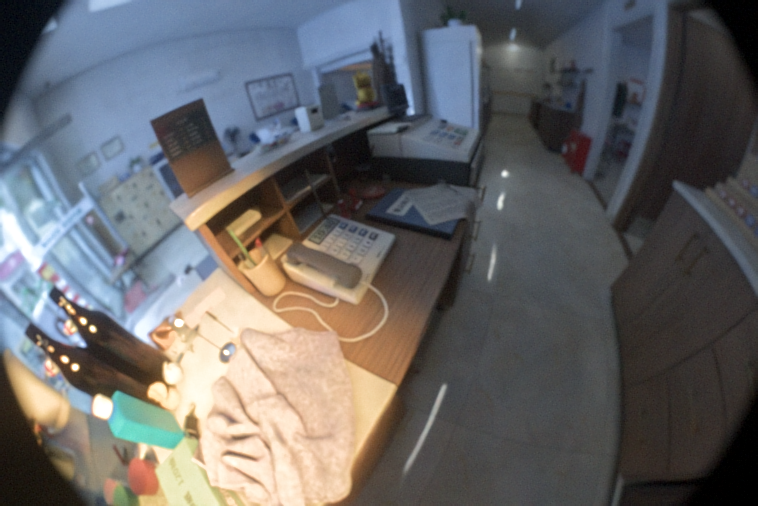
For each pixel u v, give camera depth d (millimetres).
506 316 1088
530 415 652
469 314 1153
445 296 1084
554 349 858
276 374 290
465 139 711
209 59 2543
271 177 461
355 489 367
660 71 478
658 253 532
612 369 643
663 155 751
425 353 1023
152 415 160
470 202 611
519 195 2028
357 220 630
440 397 830
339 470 165
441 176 689
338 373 278
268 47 3527
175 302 1503
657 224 557
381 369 301
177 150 341
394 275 450
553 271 1241
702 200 284
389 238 506
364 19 3248
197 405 241
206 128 384
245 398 261
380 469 598
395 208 620
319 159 629
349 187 819
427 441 677
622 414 448
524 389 756
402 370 296
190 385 271
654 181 903
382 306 395
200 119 362
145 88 1741
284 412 223
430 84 1848
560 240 1443
